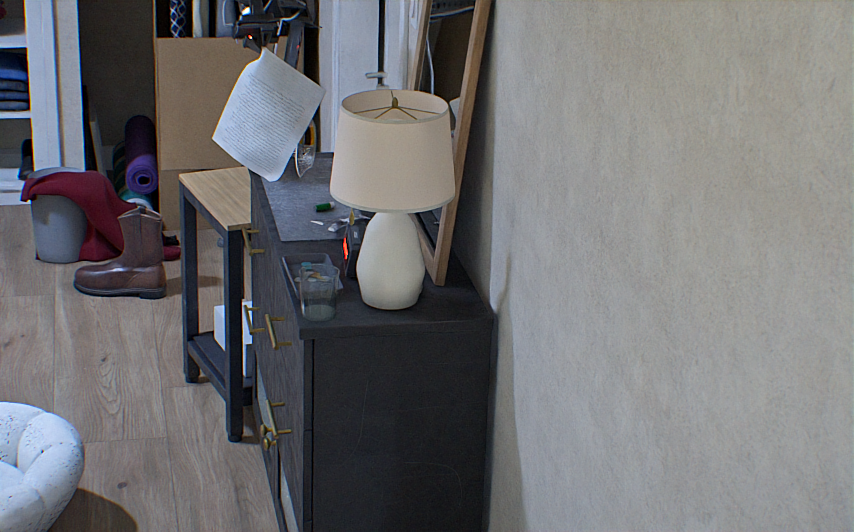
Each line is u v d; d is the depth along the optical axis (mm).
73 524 4163
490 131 3425
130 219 5366
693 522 2342
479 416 3473
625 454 2634
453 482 3520
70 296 5446
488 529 3606
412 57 4209
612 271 2657
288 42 4580
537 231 3096
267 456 4178
